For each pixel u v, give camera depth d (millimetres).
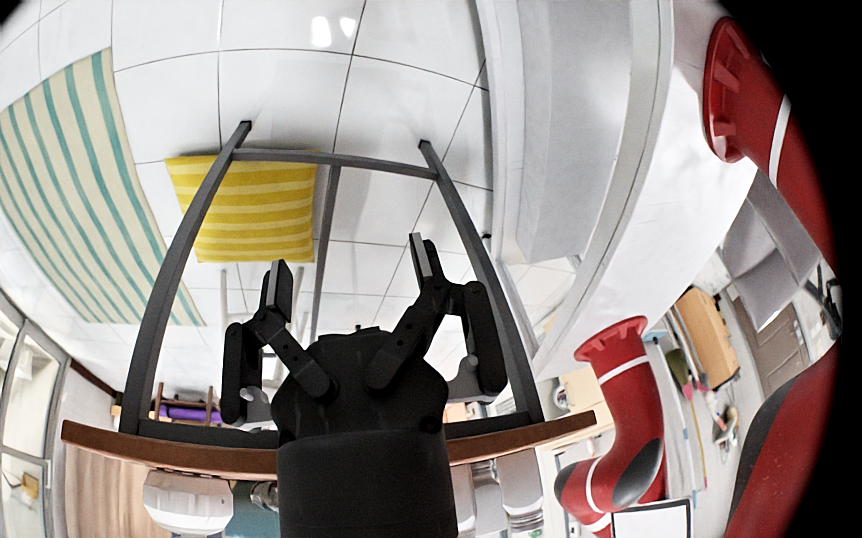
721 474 838
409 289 1256
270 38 411
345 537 75
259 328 154
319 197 820
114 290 1012
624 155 204
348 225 927
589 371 1209
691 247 267
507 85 425
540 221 628
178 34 333
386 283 1207
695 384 1191
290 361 135
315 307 987
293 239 846
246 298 1198
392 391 126
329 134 651
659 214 220
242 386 140
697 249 270
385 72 518
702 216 209
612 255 289
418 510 83
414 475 90
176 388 2131
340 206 858
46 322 1114
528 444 236
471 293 143
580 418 262
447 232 986
